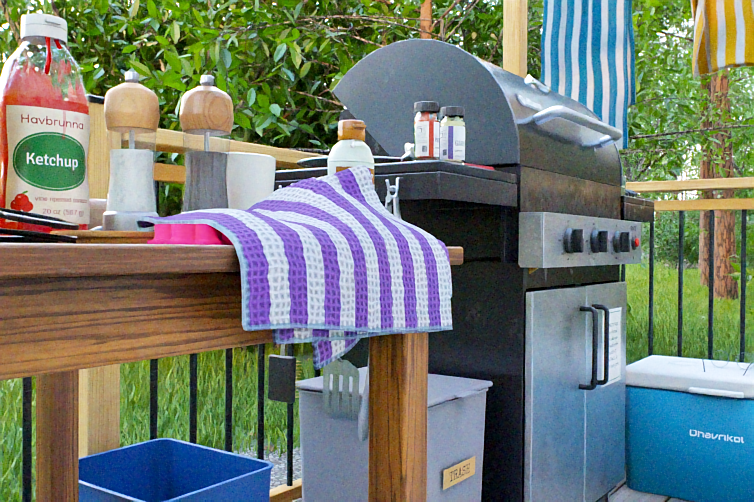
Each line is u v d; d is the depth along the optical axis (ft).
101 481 4.451
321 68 17.678
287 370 4.536
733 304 45.070
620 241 5.973
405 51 5.414
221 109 2.346
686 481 7.006
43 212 2.165
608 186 6.392
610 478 6.289
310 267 1.781
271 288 1.682
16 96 2.129
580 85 8.832
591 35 8.710
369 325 1.945
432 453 4.350
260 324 1.653
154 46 16.147
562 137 5.622
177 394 12.036
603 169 6.310
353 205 2.139
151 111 2.326
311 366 15.142
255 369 13.721
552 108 5.182
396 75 5.460
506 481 5.054
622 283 6.490
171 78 11.160
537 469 5.039
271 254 1.702
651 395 7.163
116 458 4.539
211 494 3.875
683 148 16.896
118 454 4.551
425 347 2.474
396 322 2.049
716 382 6.825
